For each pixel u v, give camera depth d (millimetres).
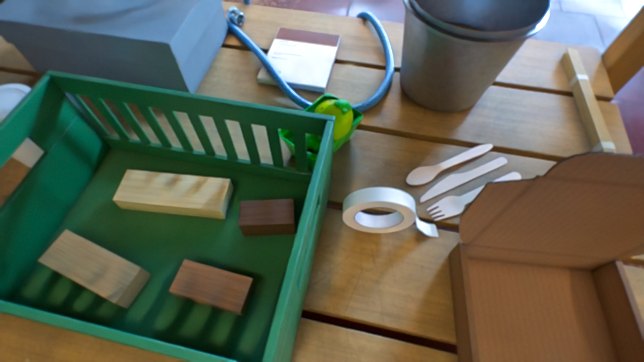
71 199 481
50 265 410
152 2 560
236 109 393
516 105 585
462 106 560
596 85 609
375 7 1163
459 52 457
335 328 402
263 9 739
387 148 540
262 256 444
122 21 533
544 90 611
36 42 564
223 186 472
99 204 487
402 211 405
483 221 355
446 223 474
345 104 438
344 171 517
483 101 591
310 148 483
